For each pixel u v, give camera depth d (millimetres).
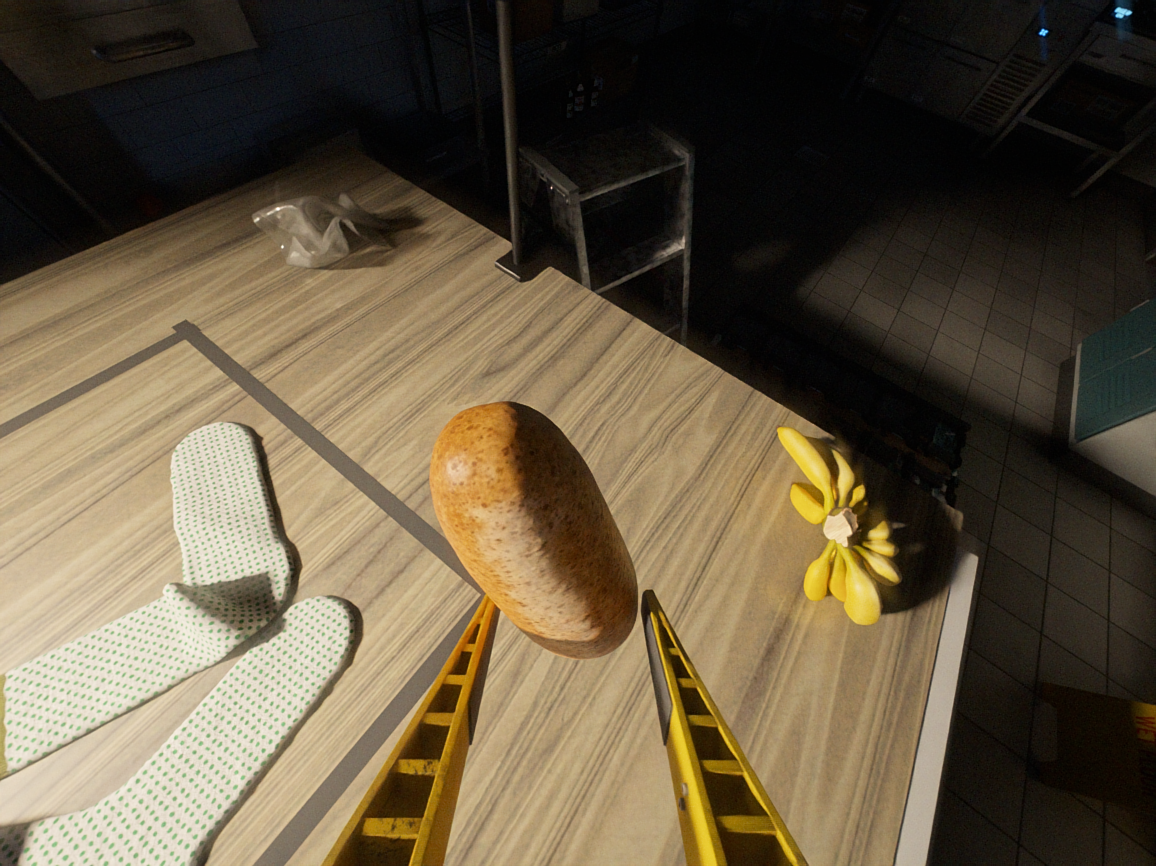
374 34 1729
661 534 515
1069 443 1592
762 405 636
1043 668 1259
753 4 3383
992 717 1175
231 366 563
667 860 367
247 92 1516
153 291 611
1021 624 1319
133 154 1377
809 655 465
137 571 430
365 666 412
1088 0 2297
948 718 451
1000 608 1338
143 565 434
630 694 426
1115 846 1056
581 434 573
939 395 1782
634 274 1167
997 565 1413
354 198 770
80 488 464
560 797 380
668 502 538
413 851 99
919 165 2859
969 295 2170
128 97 1299
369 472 512
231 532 449
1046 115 2723
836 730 431
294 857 341
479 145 1921
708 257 2076
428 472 521
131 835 333
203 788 351
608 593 159
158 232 671
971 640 1276
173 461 485
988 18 2533
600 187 964
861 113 3189
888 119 3191
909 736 436
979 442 1677
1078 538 1504
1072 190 2942
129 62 951
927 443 1464
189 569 430
